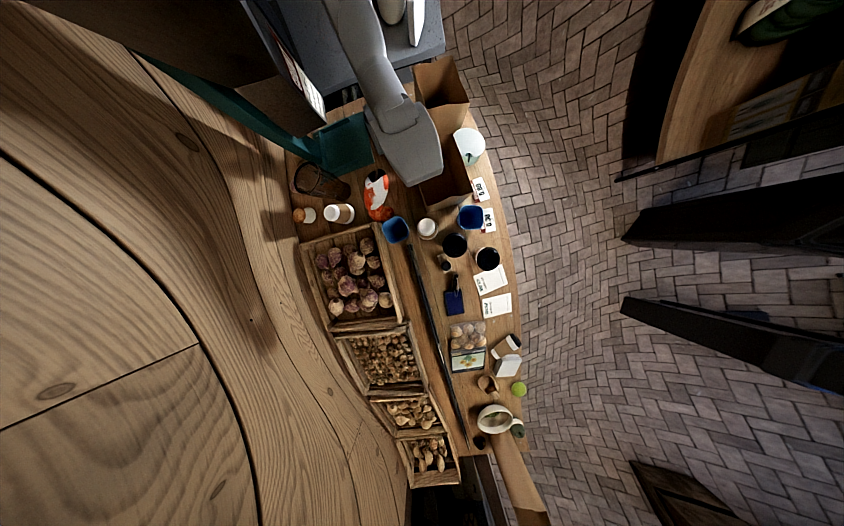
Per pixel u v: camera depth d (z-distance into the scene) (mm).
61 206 206
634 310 1304
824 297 1307
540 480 1753
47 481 186
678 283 1330
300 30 488
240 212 337
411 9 403
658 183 1222
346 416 472
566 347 1481
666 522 1617
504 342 566
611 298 1381
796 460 1496
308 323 507
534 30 1117
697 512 1486
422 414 646
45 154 213
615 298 1378
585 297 1398
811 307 1320
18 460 181
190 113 310
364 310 554
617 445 1612
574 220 1307
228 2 153
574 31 1112
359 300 566
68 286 195
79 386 191
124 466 203
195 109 318
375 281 542
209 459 238
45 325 187
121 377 203
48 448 186
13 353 181
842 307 1313
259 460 274
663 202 1238
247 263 335
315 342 505
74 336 192
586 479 1702
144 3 156
